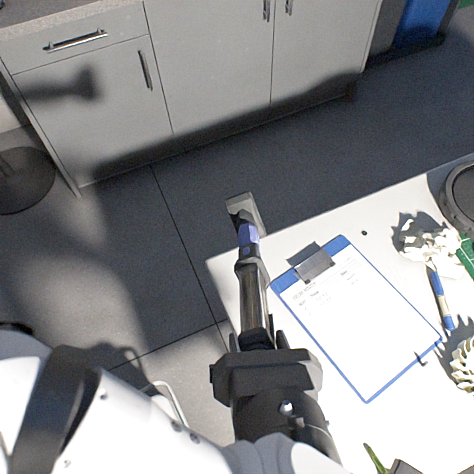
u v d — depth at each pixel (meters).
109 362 1.676
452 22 2.653
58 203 2.062
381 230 1.091
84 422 0.229
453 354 0.914
